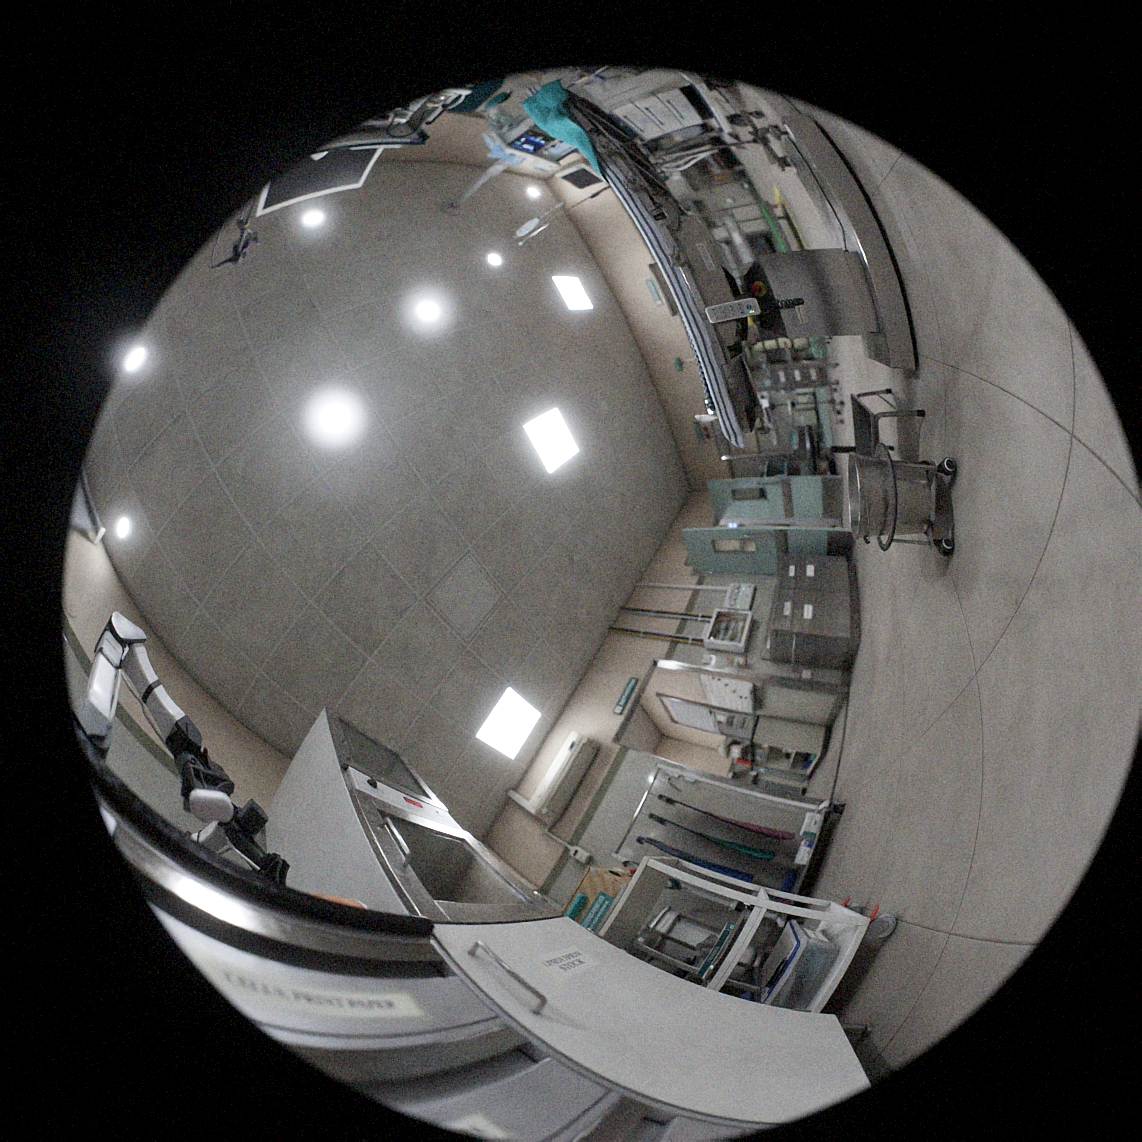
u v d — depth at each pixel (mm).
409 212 791
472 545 2427
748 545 9888
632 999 240
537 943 356
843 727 2153
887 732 996
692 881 600
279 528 1181
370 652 1797
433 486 2066
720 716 4974
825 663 2463
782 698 2910
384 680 1886
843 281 416
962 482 429
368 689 1781
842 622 2227
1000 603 303
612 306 3451
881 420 1090
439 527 2167
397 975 130
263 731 1085
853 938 290
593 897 656
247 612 1043
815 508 3819
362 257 820
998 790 181
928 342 336
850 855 857
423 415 1865
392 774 1097
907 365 487
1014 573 248
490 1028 101
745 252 1327
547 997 200
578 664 3660
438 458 2056
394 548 1893
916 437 688
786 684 2631
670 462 5197
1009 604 268
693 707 4051
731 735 4294
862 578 2177
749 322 2009
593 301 3109
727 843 1559
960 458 409
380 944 155
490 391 2293
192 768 116
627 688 3331
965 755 345
